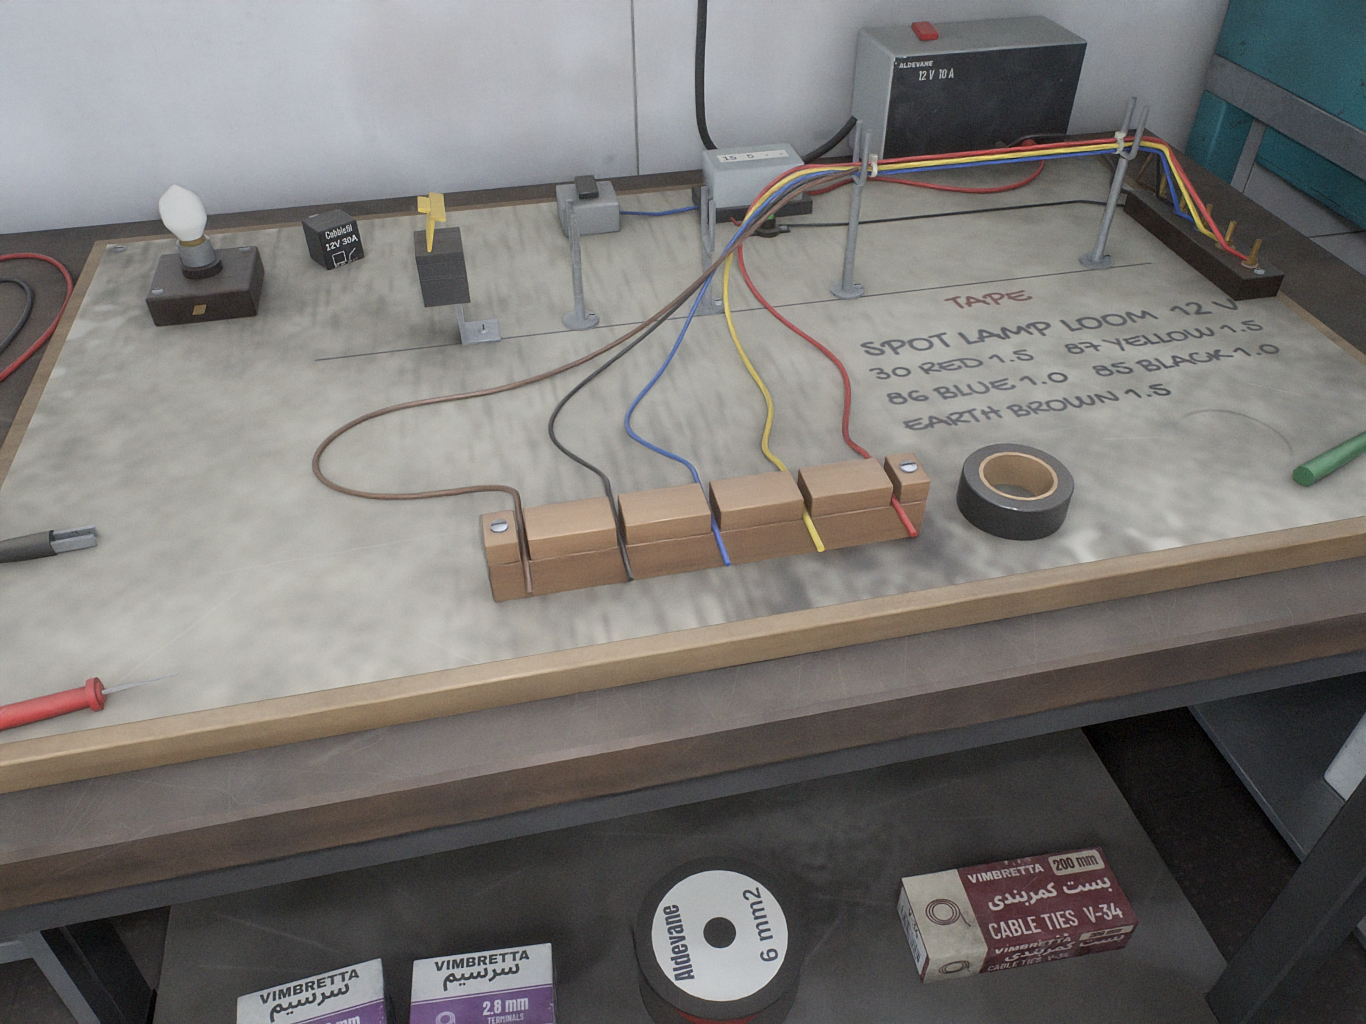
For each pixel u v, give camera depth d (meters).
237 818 0.399
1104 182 0.793
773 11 0.807
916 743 0.496
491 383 0.587
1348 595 0.485
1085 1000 0.938
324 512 0.503
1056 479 0.492
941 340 0.621
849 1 0.815
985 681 0.450
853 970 0.959
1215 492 0.514
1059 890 0.965
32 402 0.574
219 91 0.757
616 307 0.651
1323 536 0.490
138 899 0.441
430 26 0.761
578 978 0.954
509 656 0.434
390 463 0.532
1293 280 0.714
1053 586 0.466
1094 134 0.914
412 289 0.669
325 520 0.499
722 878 0.953
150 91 0.747
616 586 0.465
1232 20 0.870
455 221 0.744
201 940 0.982
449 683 0.423
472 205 0.765
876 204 0.764
